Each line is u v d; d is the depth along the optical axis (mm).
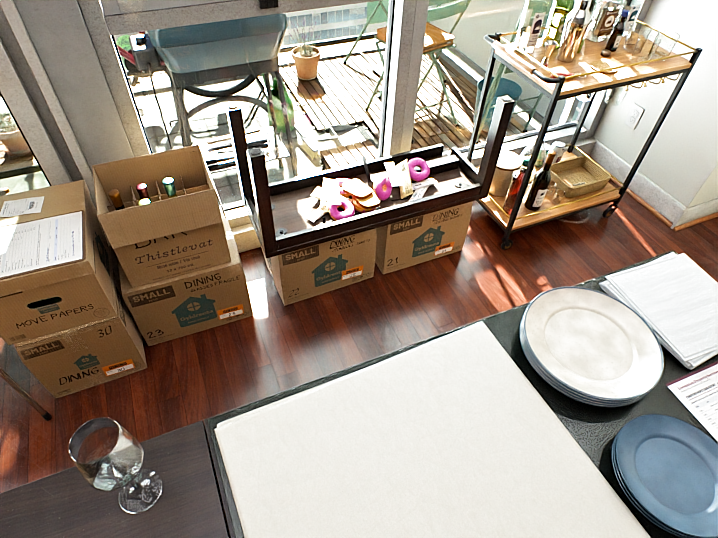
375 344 1918
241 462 824
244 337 1922
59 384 1679
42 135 1562
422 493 798
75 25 1391
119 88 1575
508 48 1936
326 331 1953
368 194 1893
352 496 792
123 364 1743
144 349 1872
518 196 2051
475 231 2377
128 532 763
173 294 1737
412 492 799
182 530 767
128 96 1603
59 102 1514
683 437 855
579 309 1043
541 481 816
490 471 825
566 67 1836
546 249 2306
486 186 1999
